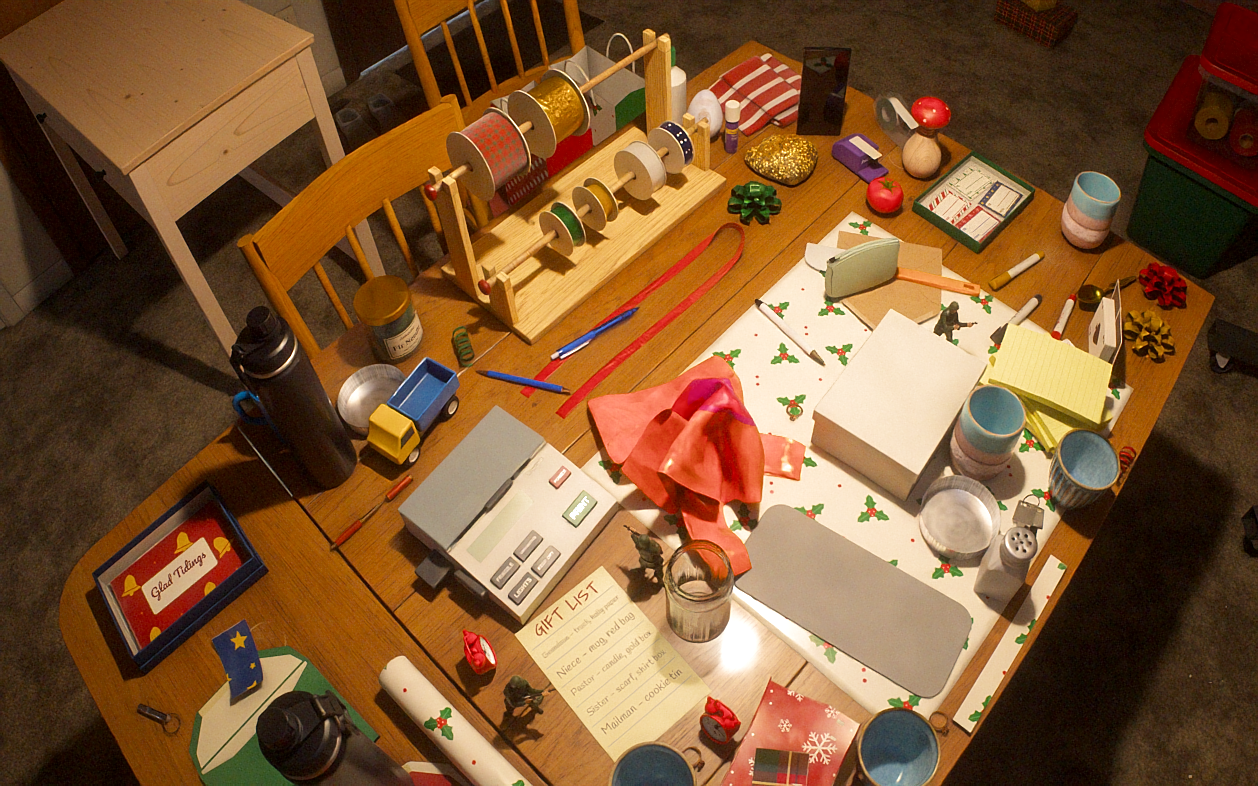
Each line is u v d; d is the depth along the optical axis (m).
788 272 1.225
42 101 1.763
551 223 1.162
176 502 1.046
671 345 1.157
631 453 1.004
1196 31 3.023
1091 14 3.069
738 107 1.313
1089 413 0.983
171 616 0.940
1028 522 0.967
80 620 0.949
